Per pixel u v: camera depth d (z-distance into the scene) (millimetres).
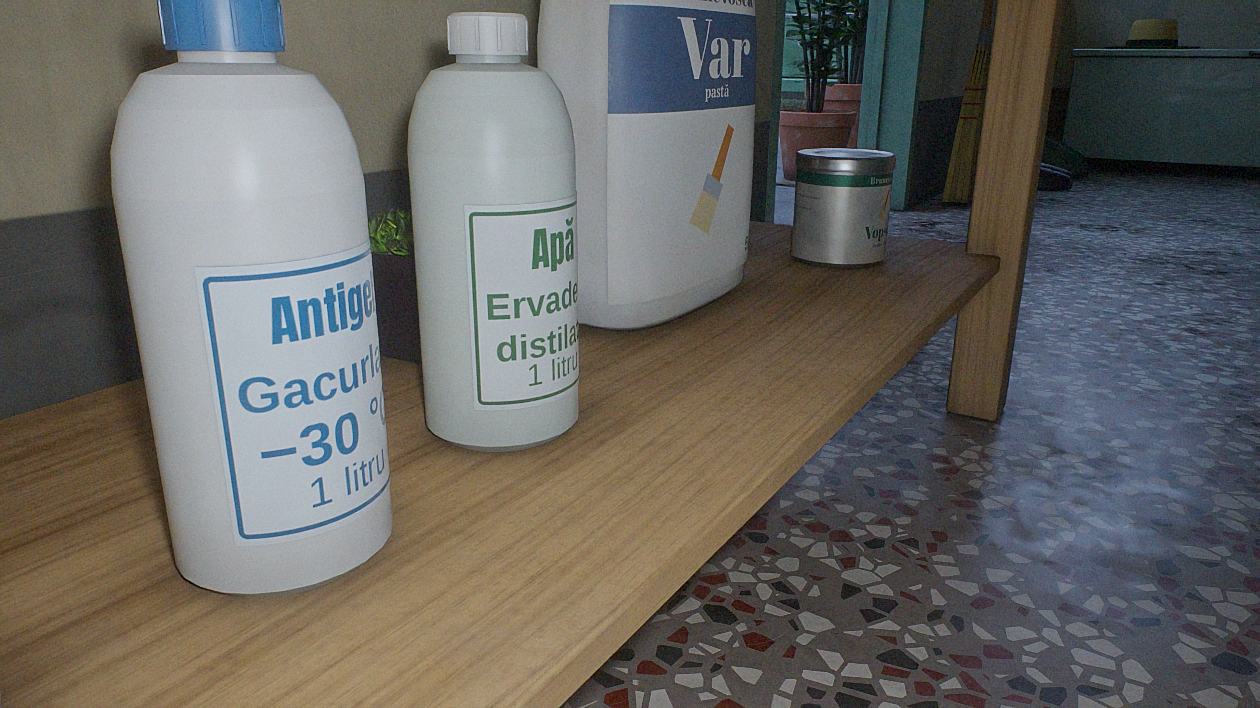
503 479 462
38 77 600
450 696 305
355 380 353
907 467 940
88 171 638
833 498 872
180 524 352
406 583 370
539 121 447
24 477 459
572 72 653
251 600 357
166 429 338
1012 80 952
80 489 447
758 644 653
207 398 326
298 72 330
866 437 1014
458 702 302
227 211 306
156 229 309
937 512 847
